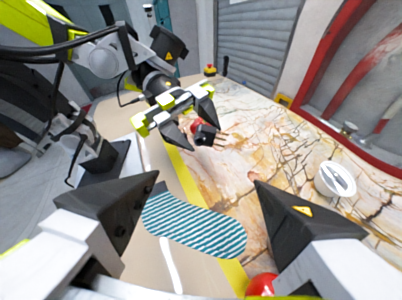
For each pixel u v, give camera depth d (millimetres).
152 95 191
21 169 1307
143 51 155
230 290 156
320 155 316
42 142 1716
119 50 142
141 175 79
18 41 1489
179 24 1526
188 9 1414
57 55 114
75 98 2382
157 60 176
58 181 1149
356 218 195
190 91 194
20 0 92
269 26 800
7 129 1180
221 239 206
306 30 574
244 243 197
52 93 131
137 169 309
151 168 329
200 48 1845
